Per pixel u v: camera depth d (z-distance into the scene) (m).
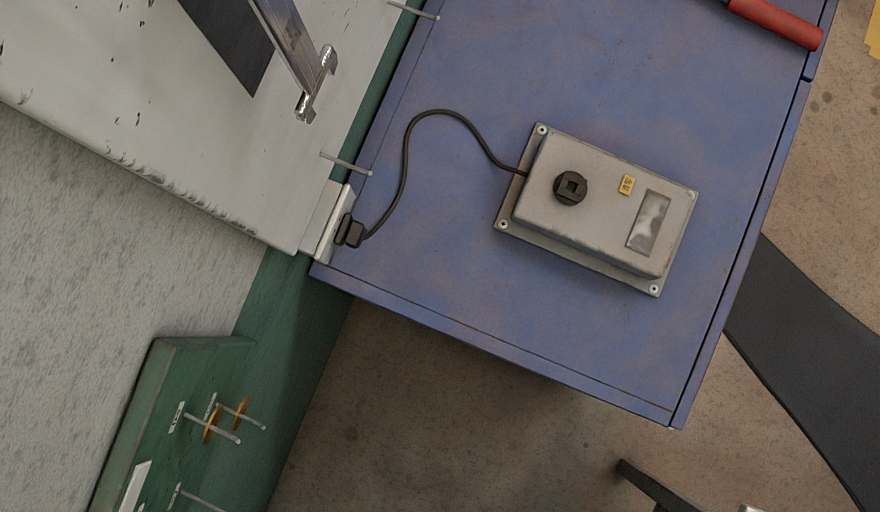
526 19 1.385
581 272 1.363
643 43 1.382
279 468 2.137
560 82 1.379
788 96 1.378
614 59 1.381
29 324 0.496
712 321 1.361
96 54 0.392
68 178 0.475
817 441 2.210
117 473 0.733
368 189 1.370
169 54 0.474
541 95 1.378
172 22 0.459
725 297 1.362
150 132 0.494
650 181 1.300
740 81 1.379
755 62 1.381
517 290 1.361
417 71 1.380
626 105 1.377
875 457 2.207
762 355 2.223
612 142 1.374
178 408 0.820
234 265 0.926
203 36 0.511
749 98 1.377
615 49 1.382
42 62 0.348
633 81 1.379
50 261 0.493
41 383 0.545
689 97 1.378
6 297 0.455
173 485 0.928
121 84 0.431
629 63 1.381
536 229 1.330
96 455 0.712
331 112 0.948
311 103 0.633
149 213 0.623
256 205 0.800
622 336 1.357
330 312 1.888
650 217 1.295
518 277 1.362
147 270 0.666
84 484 0.707
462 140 1.374
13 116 0.392
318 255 1.161
